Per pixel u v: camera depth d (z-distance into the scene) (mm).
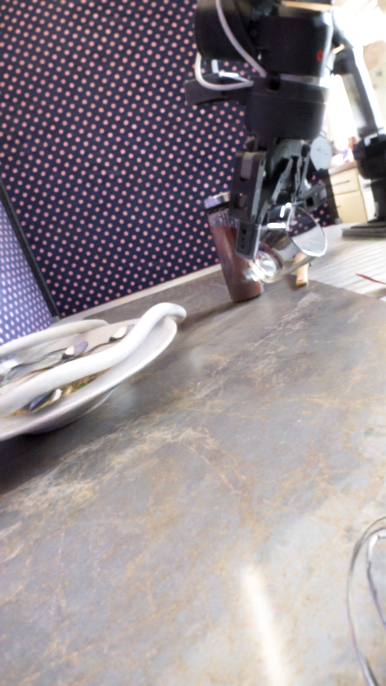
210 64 353
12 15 926
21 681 139
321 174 1174
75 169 1087
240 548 176
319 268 689
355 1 2461
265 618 140
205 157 1122
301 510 185
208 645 136
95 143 1072
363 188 2330
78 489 266
